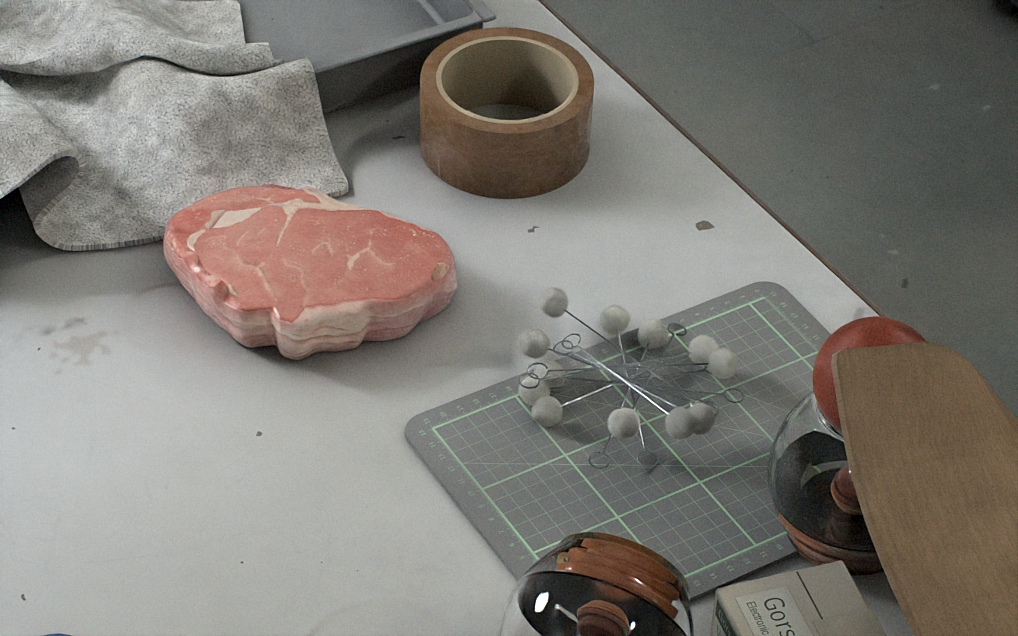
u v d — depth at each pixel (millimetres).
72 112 1591
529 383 1412
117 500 1369
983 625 1215
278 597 1324
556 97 1595
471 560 1345
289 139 1559
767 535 1359
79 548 1344
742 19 2968
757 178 2767
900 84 2890
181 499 1370
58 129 1486
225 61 1568
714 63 2908
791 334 1470
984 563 1238
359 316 1432
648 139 1596
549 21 1679
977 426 1280
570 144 1545
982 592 1227
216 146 1539
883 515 1227
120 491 1373
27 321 1464
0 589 1322
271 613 1316
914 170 2783
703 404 1392
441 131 1540
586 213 1545
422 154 1576
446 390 1434
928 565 1224
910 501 1238
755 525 1364
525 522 1361
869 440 1238
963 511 1250
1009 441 1295
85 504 1366
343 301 1435
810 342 1466
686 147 1591
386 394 1431
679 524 1363
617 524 1362
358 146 1583
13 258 1502
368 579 1334
